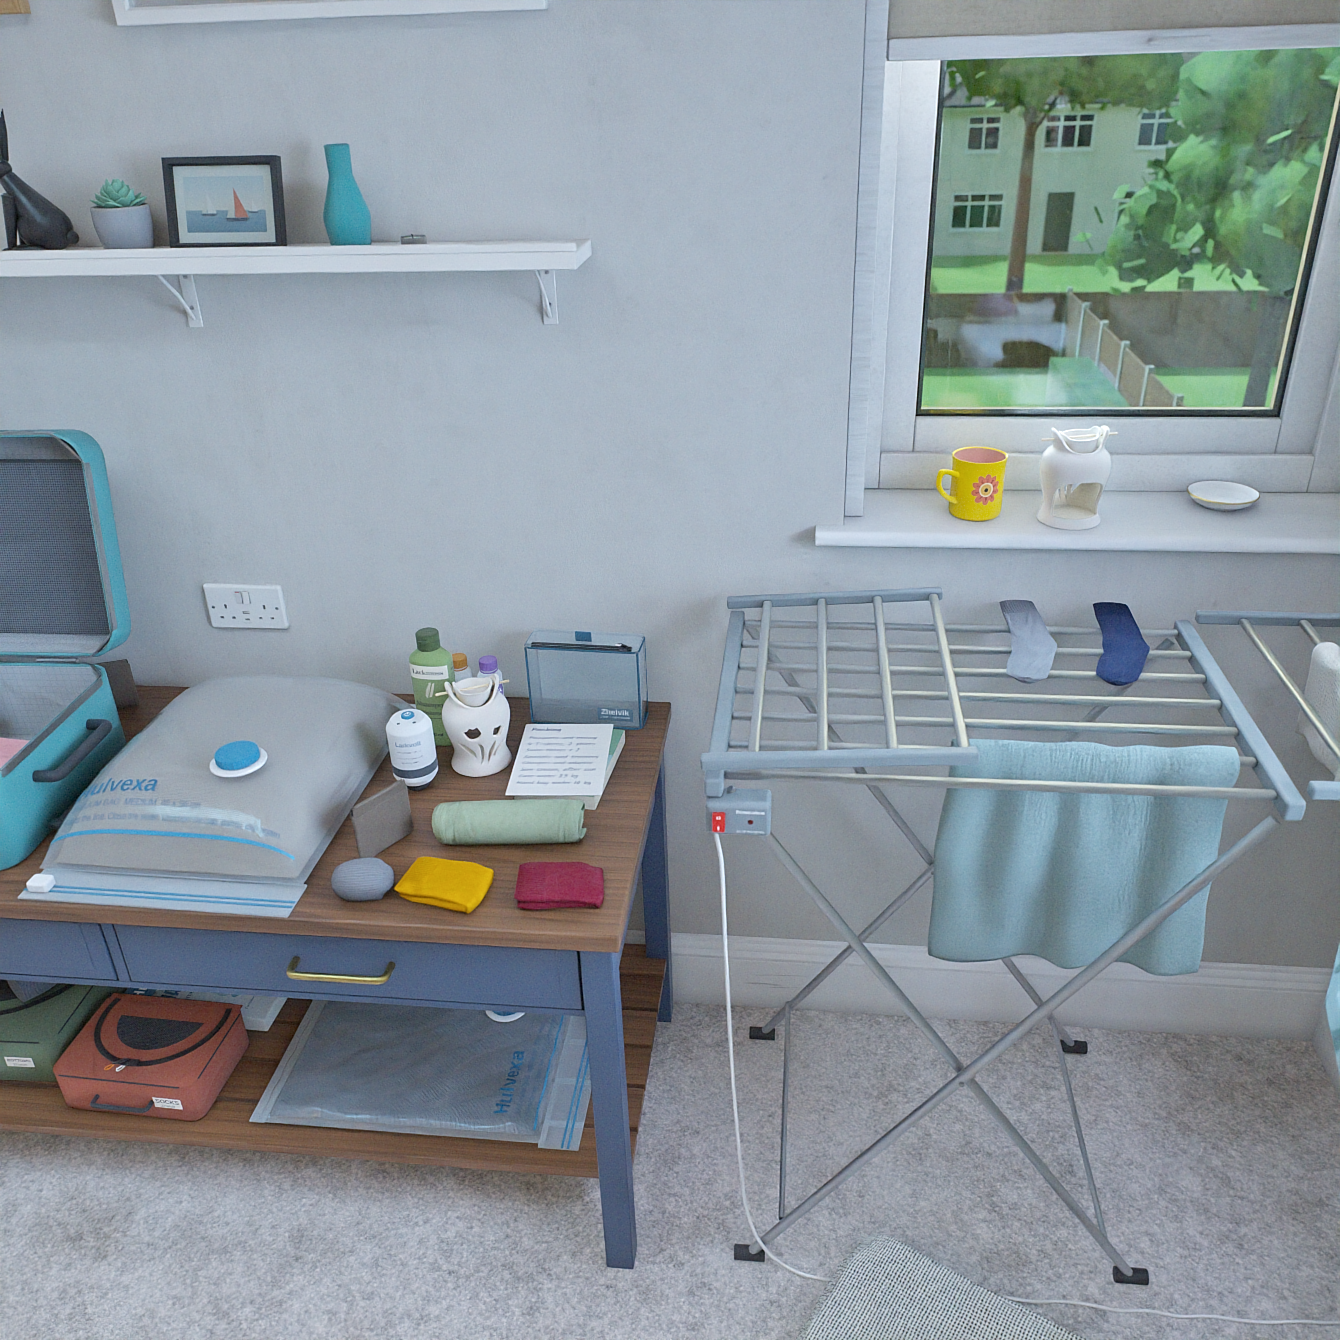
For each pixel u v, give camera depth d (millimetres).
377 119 1686
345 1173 2058
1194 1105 2130
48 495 1912
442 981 1631
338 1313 1828
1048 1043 2272
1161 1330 1763
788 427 1828
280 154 1724
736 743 1545
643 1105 2170
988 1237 1909
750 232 1698
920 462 2008
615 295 1763
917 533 1854
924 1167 2031
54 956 1699
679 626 2014
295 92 1682
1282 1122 2091
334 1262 1906
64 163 1767
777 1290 1839
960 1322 1701
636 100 1634
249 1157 2094
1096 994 2264
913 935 2271
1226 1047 2249
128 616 1966
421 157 1703
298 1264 1905
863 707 2047
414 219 1746
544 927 1541
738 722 2091
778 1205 1974
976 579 1910
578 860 1666
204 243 1717
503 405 1865
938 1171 2023
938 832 1566
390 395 1879
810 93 1604
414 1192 2019
